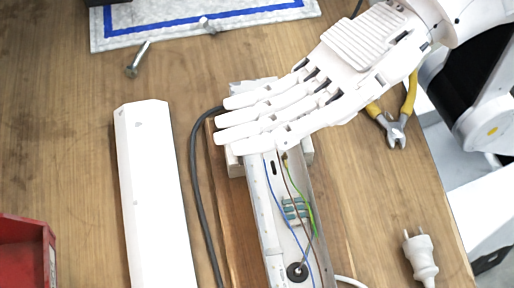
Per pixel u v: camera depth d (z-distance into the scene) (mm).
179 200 710
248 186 693
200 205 726
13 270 560
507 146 1279
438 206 737
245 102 446
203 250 701
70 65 852
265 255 649
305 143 724
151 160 727
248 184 688
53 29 893
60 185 744
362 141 788
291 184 700
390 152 779
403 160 773
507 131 1188
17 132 787
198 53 866
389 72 351
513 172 1360
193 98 822
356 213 731
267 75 846
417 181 756
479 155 1475
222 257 697
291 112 419
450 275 685
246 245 690
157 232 675
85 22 900
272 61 860
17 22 902
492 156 1474
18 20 905
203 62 857
